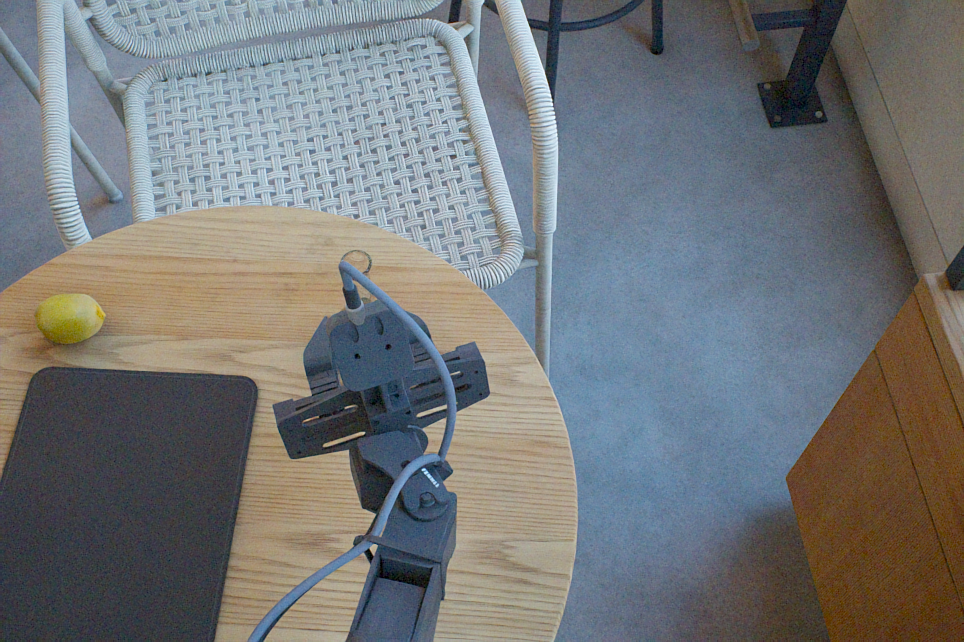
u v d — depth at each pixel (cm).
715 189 194.2
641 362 177.4
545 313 145.9
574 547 85.8
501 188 139.0
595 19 183.8
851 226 190.1
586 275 185.6
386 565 63.9
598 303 182.9
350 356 65.8
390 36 152.7
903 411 116.9
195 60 150.0
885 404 121.4
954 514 107.9
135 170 140.7
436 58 151.2
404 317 62.1
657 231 189.9
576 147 199.2
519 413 91.4
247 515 87.3
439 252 135.6
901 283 184.3
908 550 119.6
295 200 141.2
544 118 119.2
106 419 91.1
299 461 89.5
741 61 209.0
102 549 85.6
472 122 144.7
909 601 120.8
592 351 178.4
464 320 95.9
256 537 86.4
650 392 174.7
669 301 183.0
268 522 87.0
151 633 82.4
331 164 144.3
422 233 137.6
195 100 148.2
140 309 96.7
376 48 152.3
